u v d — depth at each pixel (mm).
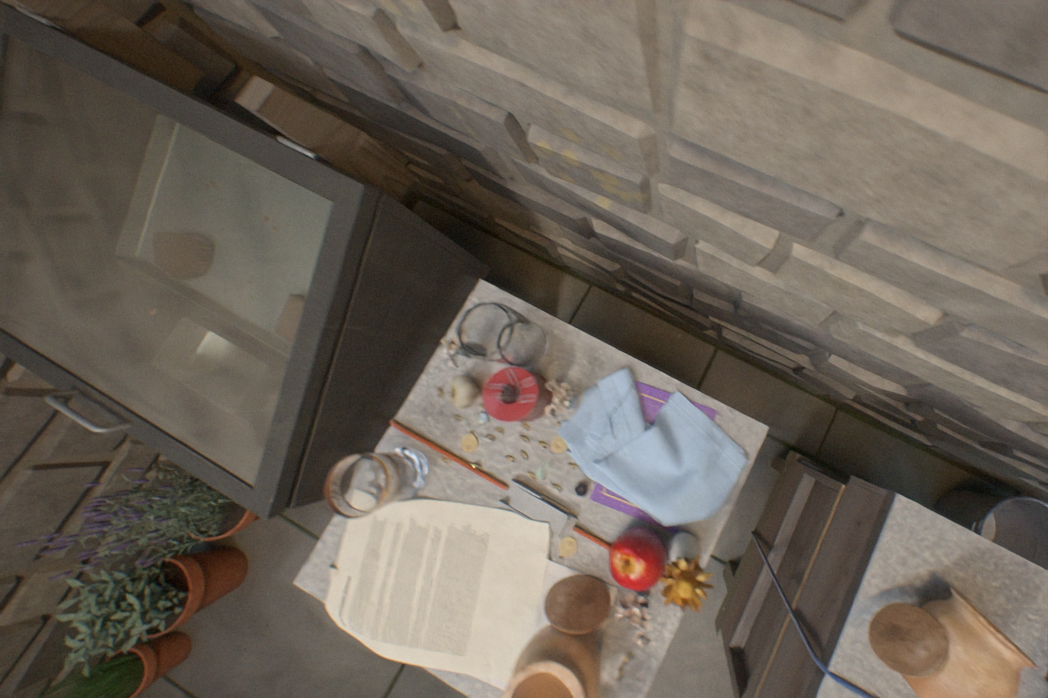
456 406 556
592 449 561
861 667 513
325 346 585
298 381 586
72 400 973
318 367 591
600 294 1512
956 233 362
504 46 435
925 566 532
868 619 523
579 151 585
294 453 624
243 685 1304
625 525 553
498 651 527
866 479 1365
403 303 689
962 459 1231
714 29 296
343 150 573
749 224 554
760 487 1370
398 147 1041
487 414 586
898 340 668
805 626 609
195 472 648
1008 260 362
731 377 1441
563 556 545
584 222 904
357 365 658
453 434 582
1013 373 567
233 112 991
